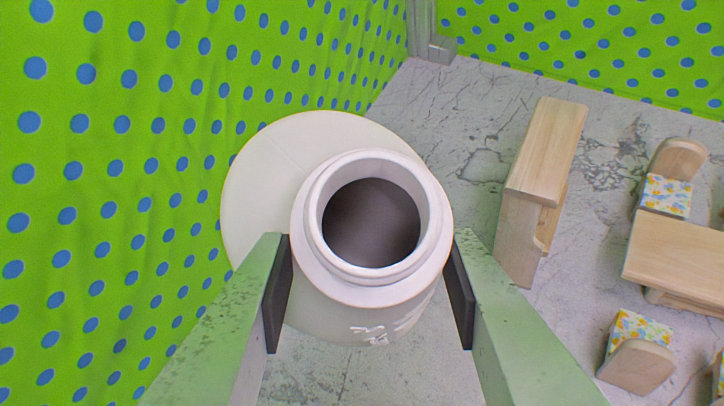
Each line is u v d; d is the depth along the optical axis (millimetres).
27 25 266
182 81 370
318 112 177
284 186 151
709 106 569
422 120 631
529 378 85
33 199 303
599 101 615
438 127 622
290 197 145
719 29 504
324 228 292
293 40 467
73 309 357
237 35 402
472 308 108
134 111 343
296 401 455
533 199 373
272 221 149
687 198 481
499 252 458
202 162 419
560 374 86
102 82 315
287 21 450
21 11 262
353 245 289
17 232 302
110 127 332
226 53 399
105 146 333
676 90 574
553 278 493
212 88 399
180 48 358
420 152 602
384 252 293
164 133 373
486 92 646
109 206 353
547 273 496
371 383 456
